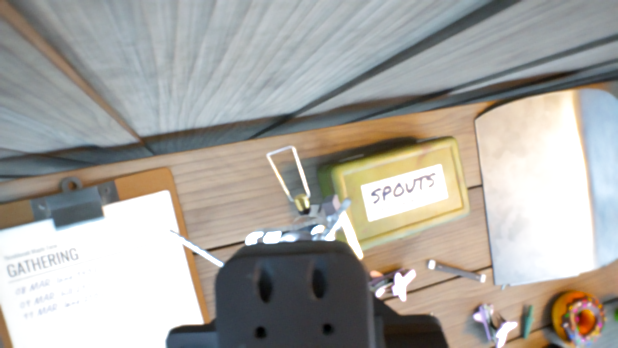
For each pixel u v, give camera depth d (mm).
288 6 171
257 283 125
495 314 676
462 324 657
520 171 665
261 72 288
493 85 730
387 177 552
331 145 591
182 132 581
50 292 483
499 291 678
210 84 296
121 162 511
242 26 185
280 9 173
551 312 711
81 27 152
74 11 138
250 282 123
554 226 668
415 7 202
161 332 519
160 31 172
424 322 193
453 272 644
